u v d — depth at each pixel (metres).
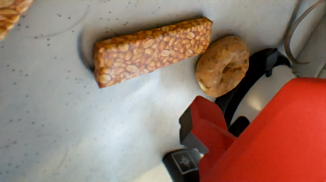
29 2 0.152
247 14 0.334
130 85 0.250
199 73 0.294
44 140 0.214
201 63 0.294
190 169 0.337
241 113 0.351
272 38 0.413
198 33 0.261
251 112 0.343
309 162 0.053
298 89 0.065
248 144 0.068
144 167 0.323
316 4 0.399
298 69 0.511
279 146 0.060
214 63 0.290
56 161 0.231
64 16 0.182
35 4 0.167
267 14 0.369
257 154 0.064
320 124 0.055
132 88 0.253
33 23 0.171
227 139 0.090
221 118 0.121
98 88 0.227
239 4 0.313
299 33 0.478
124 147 0.283
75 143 0.236
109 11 0.202
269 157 0.061
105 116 0.246
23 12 0.153
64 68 0.198
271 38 0.410
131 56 0.217
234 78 0.335
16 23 0.153
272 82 0.359
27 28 0.170
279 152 0.059
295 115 0.061
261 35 0.384
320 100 0.059
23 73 0.181
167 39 0.236
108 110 0.245
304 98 0.062
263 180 0.059
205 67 0.290
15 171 0.210
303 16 0.418
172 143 0.344
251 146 0.066
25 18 0.167
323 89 0.060
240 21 0.330
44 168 0.226
